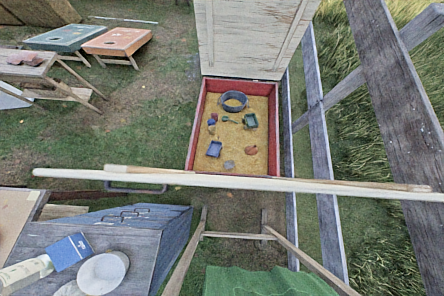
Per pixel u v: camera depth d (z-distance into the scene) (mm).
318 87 1015
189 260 569
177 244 832
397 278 1148
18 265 415
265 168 950
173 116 1624
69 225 520
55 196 815
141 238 516
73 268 480
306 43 1259
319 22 2280
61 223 531
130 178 159
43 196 628
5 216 592
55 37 1619
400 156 503
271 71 938
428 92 1744
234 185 161
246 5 636
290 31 710
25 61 1025
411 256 1211
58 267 438
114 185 1359
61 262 443
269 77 982
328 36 2023
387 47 588
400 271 1216
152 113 1626
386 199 1343
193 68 1870
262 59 865
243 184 161
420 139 457
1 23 1969
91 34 1768
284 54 829
